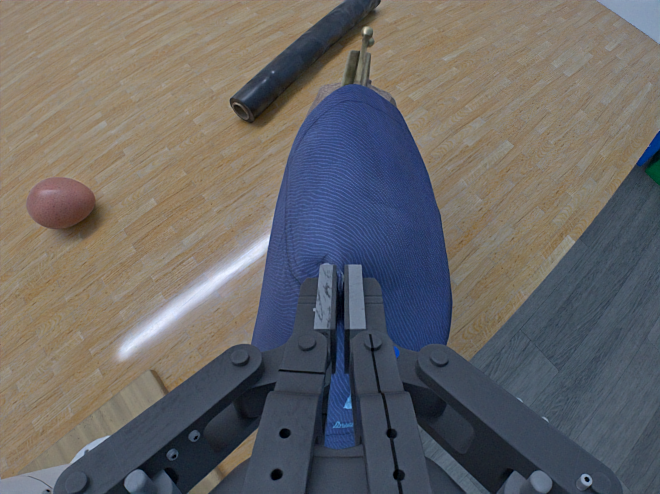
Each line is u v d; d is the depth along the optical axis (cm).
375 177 17.7
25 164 41.2
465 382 8.7
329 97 20.4
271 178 39.5
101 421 28.4
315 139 18.9
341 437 18.9
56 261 35.8
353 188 16.6
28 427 28.9
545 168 40.1
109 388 30.8
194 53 48.2
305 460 6.6
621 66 48.4
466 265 35.5
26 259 35.9
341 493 6.5
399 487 6.1
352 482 6.7
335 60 47.0
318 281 12.6
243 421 9.8
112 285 34.7
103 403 30.2
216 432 9.5
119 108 44.4
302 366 9.2
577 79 46.5
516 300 34.0
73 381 30.9
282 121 42.7
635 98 45.6
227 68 46.7
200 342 32.6
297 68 42.8
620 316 107.2
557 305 109.2
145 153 41.2
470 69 46.5
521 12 52.7
